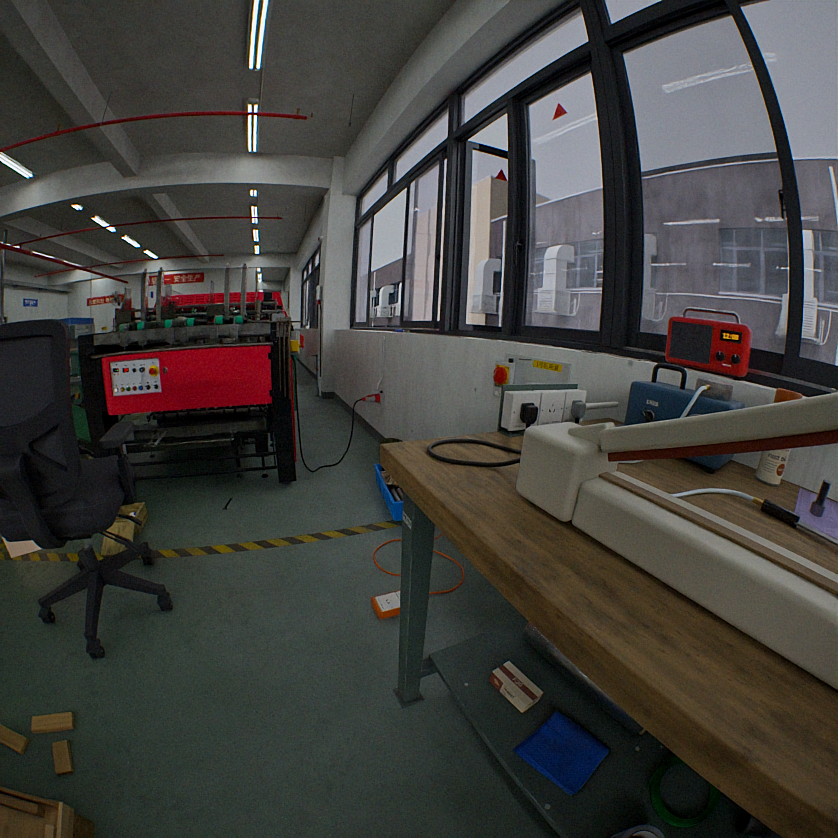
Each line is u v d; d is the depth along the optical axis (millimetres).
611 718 549
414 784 535
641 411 671
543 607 267
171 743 494
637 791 338
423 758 613
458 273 2237
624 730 505
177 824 278
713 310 699
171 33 1047
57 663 538
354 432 3370
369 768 574
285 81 2111
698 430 246
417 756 619
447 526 427
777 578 154
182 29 1054
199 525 1576
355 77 2186
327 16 1333
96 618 726
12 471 453
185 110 2159
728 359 659
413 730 701
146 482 1927
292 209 6058
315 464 2537
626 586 266
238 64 1704
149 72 1382
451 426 1906
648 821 257
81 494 718
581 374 1074
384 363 2832
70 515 660
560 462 373
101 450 1498
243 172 3530
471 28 1177
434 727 712
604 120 923
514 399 711
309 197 5469
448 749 641
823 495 307
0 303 2946
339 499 2038
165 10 790
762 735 81
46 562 939
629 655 189
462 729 704
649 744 445
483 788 518
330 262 4350
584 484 352
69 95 971
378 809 458
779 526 316
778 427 174
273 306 3085
